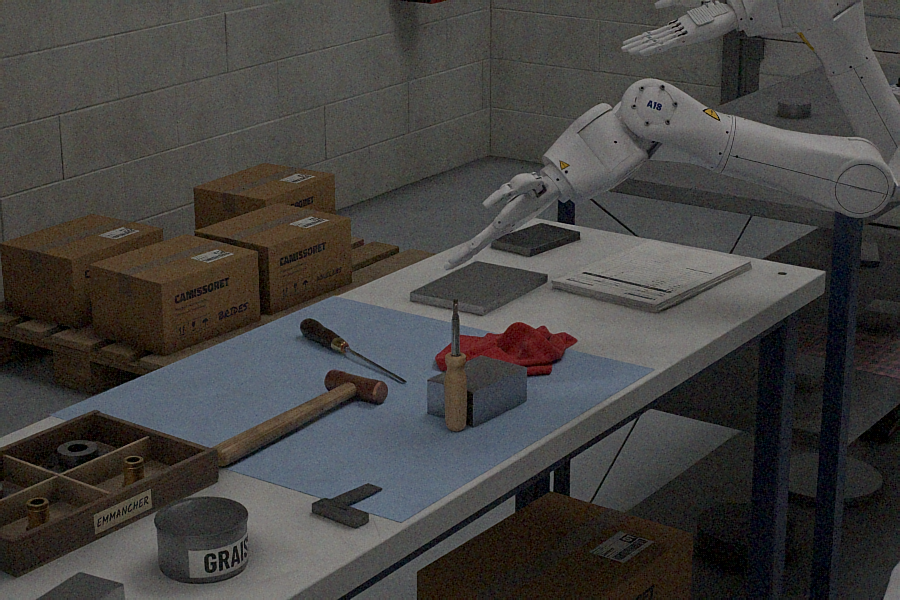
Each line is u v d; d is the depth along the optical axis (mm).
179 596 1959
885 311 3785
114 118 5571
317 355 2667
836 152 2408
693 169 3418
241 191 5525
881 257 4280
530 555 3066
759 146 2409
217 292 4839
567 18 6971
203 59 5852
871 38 6183
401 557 2126
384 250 5620
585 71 6989
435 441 2359
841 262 3150
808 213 3166
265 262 4993
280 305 5060
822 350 3677
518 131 7242
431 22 6859
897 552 3735
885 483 4060
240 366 2625
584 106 7033
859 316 3878
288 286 5073
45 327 4951
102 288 4818
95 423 2345
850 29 2775
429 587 3003
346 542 2082
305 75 6293
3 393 4878
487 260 3112
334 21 6372
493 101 7274
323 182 5680
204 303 4807
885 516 3898
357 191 6662
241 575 2005
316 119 6387
